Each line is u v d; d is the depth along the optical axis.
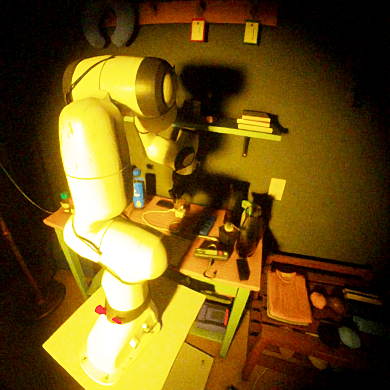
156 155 0.691
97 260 0.365
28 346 0.933
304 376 0.807
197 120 0.764
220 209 1.065
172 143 0.692
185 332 0.512
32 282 1.048
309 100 0.759
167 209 1.009
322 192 0.885
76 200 0.301
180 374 0.875
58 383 0.824
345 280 0.916
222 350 0.925
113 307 0.435
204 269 0.689
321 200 0.901
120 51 0.877
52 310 1.084
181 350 0.968
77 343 0.462
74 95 0.303
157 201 1.067
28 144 1.297
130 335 0.435
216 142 0.931
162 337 0.495
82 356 0.435
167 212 0.986
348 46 0.646
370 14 0.593
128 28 0.741
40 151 1.287
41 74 1.041
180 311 0.569
